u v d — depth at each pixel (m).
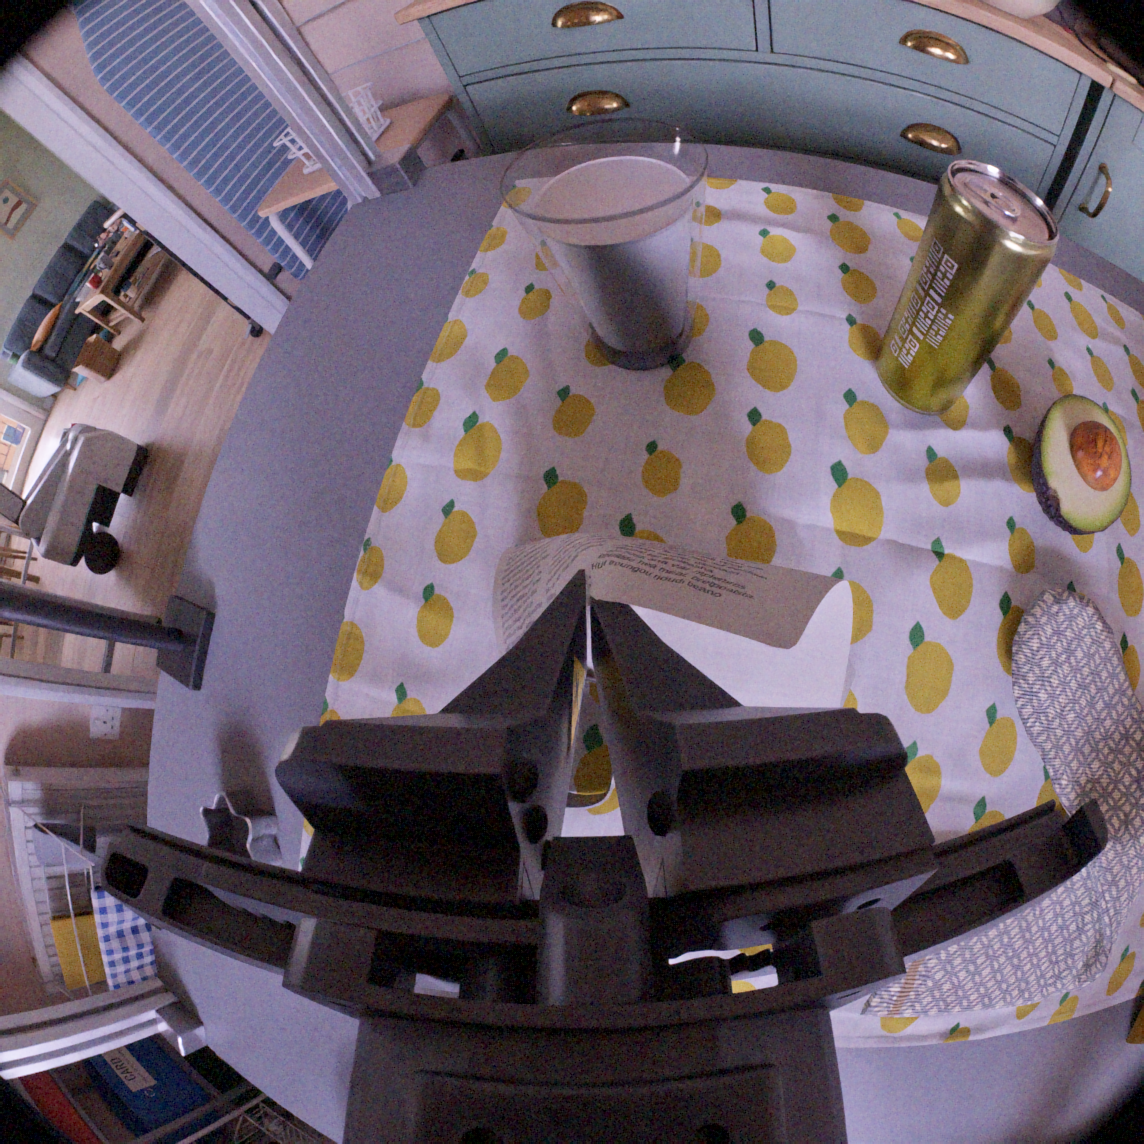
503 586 0.208
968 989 0.135
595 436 0.262
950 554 0.204
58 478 1.277
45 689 0.623
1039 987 0.117
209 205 0.759
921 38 0.243
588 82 0.507
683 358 0.260
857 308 0.241
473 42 0.439
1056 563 0.185
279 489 0.315
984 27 0.170
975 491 0.205
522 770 0.057
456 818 0.053
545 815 0.069
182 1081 0.507
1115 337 0.185
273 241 0.899
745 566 0.121
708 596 0.102
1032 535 0.192
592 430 0.263
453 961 0.060
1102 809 0.127
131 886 0.055
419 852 0.056
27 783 0.505
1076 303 0.199
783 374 0.244
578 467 0.260
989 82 0.251
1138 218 0.259
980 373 0.214
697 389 0.254
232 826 0.269
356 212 0.384
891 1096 0.135
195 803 0.284
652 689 0.078
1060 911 0.128
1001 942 0.137
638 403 0.260
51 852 0.476
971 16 0.160
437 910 0.053
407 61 0.733
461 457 0.280
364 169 0.346
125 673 1.423
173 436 1.614
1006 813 0.168
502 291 0.303
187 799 0.287
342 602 0.281
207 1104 0.469
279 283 1.069
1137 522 0.168
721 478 0.241
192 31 0.354
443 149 1.053
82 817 0.593
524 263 0.305
